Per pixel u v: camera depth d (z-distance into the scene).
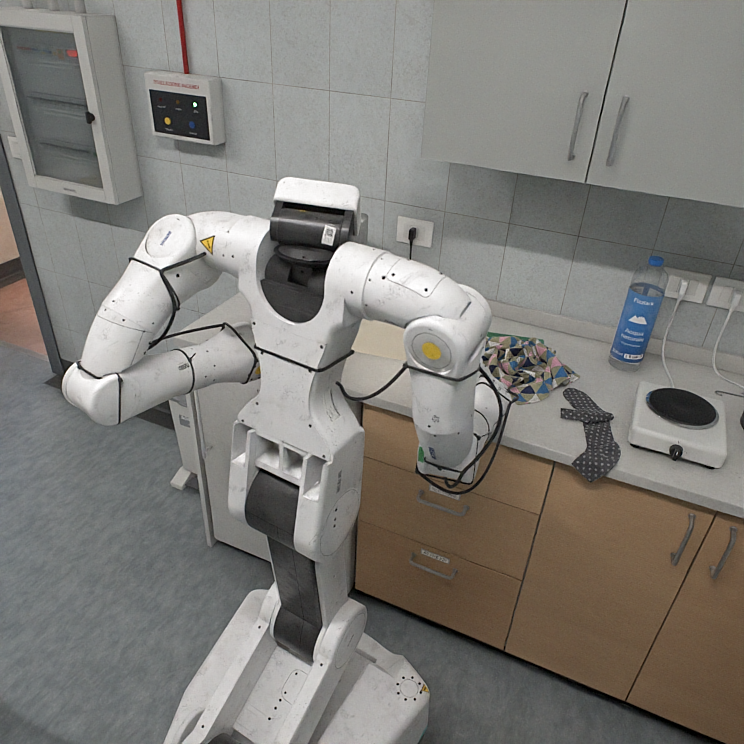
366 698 1.432
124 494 2.469
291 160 2.012
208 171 2.171
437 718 1.776
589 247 1.746
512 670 1.909
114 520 2.352
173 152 2.195
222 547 2.265
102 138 2.117
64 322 2.943
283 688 1.381
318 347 0.915
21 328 3.533
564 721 1.784
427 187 1.862
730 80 1.189
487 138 1.430
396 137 1.828
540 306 1.893
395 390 1.584
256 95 1.953
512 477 1.521
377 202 1.955
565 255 1.786
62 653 1.892
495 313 1.951
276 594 1.368
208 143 2.032
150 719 1.739
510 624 1.812
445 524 1.697
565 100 1.324
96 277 2.691
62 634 1.946
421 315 0.816
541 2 1.257
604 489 1.425
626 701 1.734
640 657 1.631
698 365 1.756
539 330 1.892
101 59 2.025
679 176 1.303
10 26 2.057
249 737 1.341
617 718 1.798
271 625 1.358
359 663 1.587
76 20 1.932
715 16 1.152
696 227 1.607
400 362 1.700
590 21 1.238
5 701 1.763
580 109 1.286
